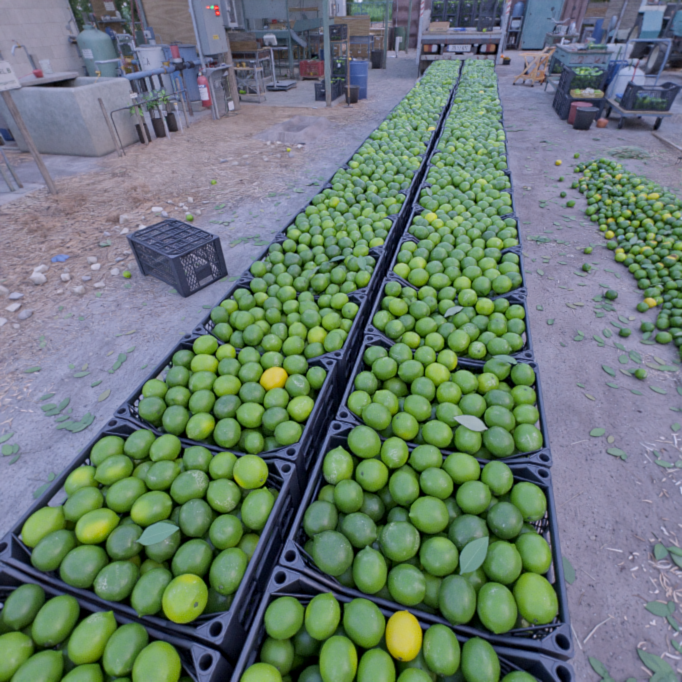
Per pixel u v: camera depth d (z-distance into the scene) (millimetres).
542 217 3334
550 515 823
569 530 1362
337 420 1022
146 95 5783
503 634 712
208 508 844
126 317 2367
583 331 2177
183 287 2466
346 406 1100
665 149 4746
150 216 3536
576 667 1080
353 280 1575
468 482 865
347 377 1378
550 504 835
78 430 1729
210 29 5842
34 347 2172
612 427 1684
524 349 1298
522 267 1578
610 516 1396
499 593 696
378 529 894
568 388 1858
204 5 5631
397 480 873
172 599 683
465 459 904
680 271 2459
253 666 642
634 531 1355
